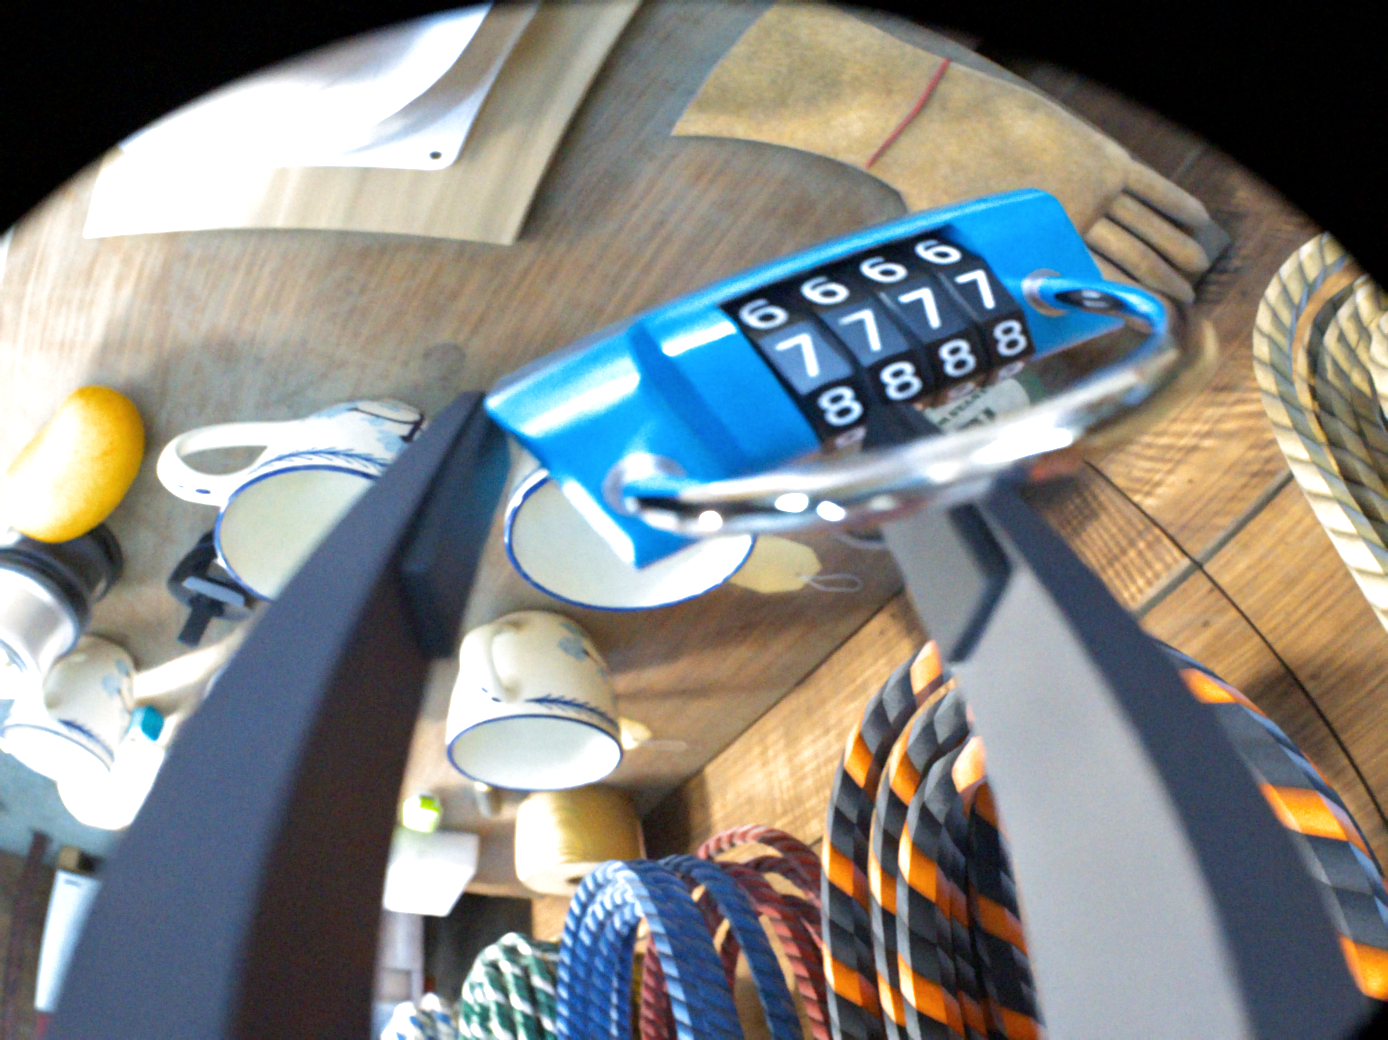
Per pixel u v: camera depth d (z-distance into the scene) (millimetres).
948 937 153
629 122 207
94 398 244
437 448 54
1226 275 251
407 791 610
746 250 268
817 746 494
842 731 476
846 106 187
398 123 152
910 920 155
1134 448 316
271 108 108
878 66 167
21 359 238
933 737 178
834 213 252
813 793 481
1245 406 251
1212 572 267
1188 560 280
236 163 136
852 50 160
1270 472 239
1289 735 215
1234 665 248
